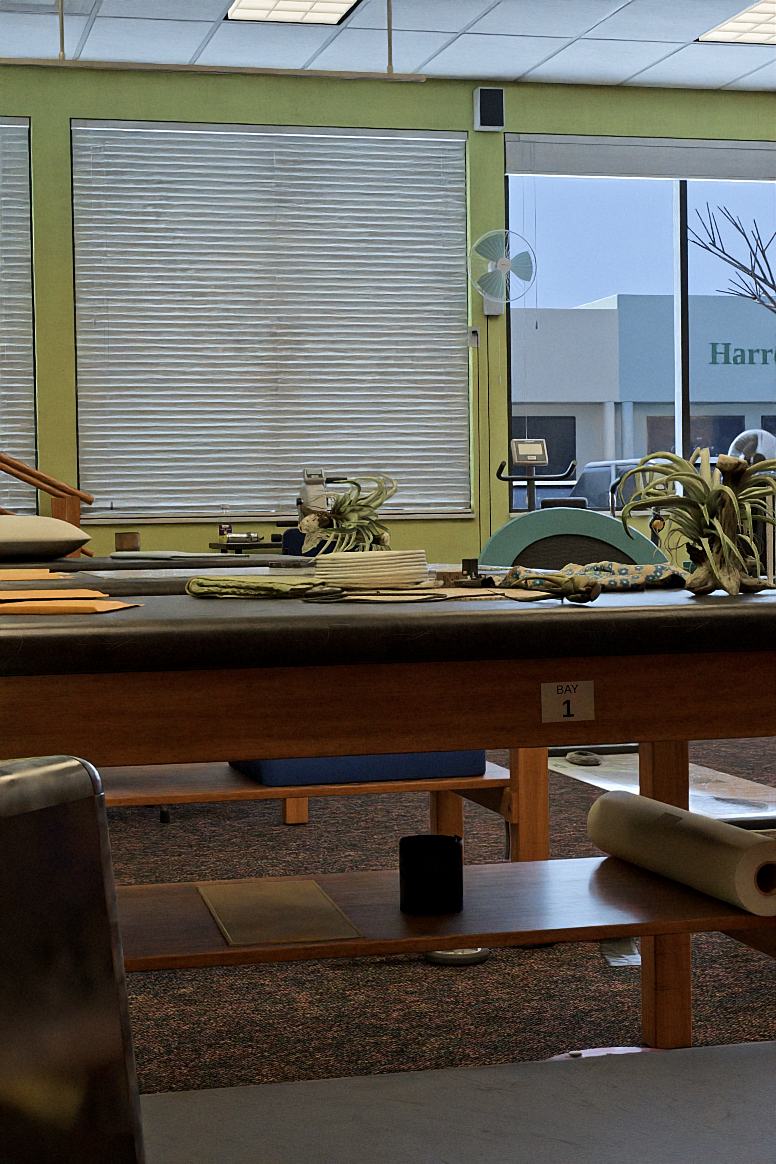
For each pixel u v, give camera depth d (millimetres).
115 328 10809
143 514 10849
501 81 11255
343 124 11042
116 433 10831
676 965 3266
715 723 2604
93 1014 908
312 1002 3641
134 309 10824
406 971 3876
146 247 10833
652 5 9600
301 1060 3255
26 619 2406
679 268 11635
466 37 10187
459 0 9451
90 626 2373
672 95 11506
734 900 2718
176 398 10898
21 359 10691
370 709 2491
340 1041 3368
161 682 2426
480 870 3093
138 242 10828
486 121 11126
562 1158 1209
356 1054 3286
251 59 10600
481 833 5532
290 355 11035
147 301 10840
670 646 2542
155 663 2383
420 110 11146
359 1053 3291
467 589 3008
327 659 2434
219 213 10917
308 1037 3397
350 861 5118
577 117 11370
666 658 2585
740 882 2695
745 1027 3418
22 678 2385
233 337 10968
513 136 11289
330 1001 3647
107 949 923
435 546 11243
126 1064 926
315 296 11067
